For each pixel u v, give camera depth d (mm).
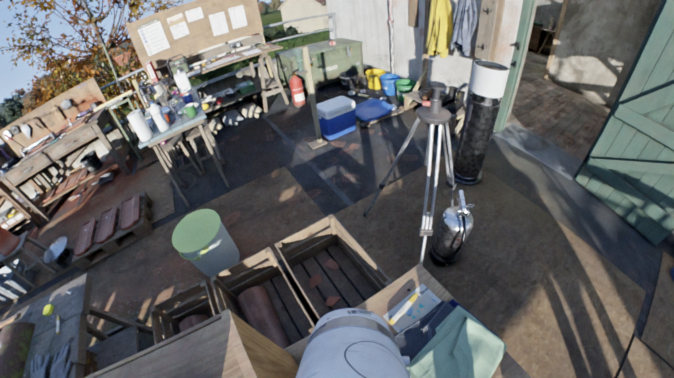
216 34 2813
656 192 1126
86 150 2652
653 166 1099
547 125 2545
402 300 537
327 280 1483
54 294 712
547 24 4894
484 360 394
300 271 1544
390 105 2768
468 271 1406
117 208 1918
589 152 1639
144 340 1230
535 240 1473
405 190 1961
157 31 2369
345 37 3983
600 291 1105
